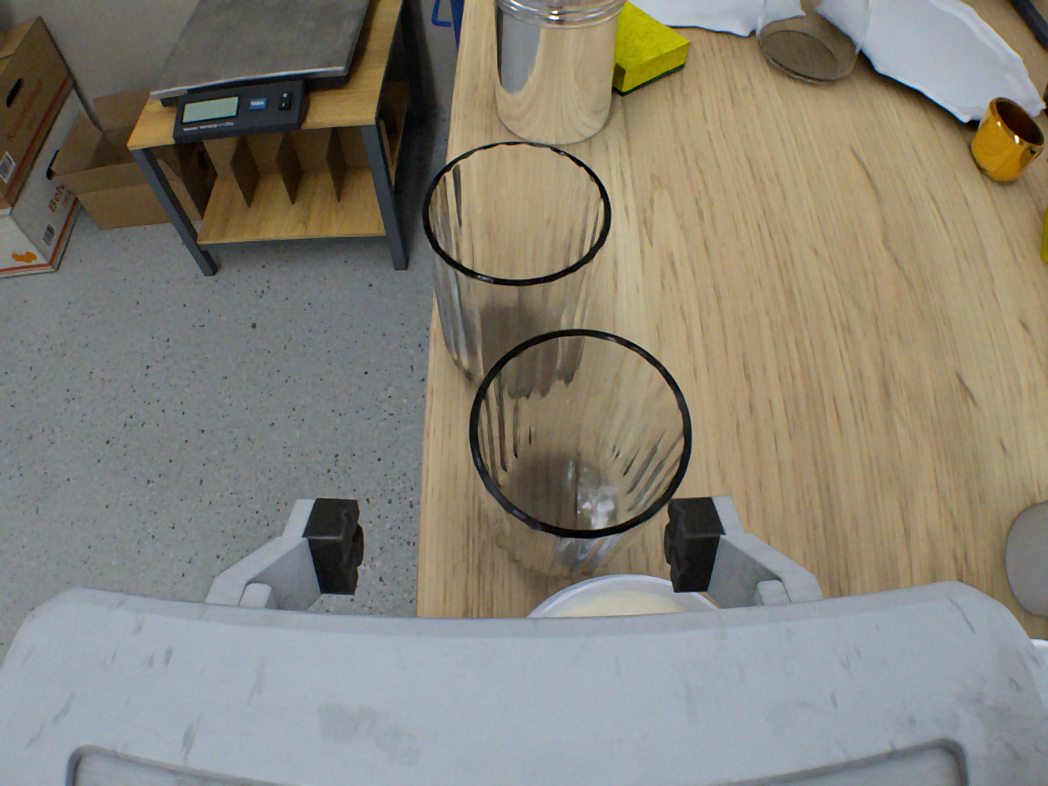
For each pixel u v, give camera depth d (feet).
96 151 4.422
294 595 0.487
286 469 3.927
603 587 0.781
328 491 3.880
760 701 0.326
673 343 1.090
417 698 0.334
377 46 3.463
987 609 0.357
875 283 1.149
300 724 0.313
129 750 0.281
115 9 3.811
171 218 3.845
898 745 0.288
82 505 3.786
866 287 1.145
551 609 0.753
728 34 1.429
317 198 4.238
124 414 4.045
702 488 0.996
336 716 0.320
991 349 1.101
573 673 0.350
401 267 4.442
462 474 1.001
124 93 4.223
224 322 4.319
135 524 3.755
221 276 4.465
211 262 4.390
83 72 4.305
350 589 0.516
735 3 1.414
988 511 0.975
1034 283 1.171
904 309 1.129
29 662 0.317
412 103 4.825
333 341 4.265
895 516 0.975
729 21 1.410
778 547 0.959
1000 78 1.431
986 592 0.919
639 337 1.094
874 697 0.318
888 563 0.945
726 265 1.153
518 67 1.100
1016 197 1.270
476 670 0.352
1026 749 0.252
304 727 0.312
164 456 3.938
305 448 3.981
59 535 3.696
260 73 3.118
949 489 0.992
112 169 3.954
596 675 0.348
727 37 1.423
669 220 1.189
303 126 3.236
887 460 1.013
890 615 0.370
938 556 0.947
